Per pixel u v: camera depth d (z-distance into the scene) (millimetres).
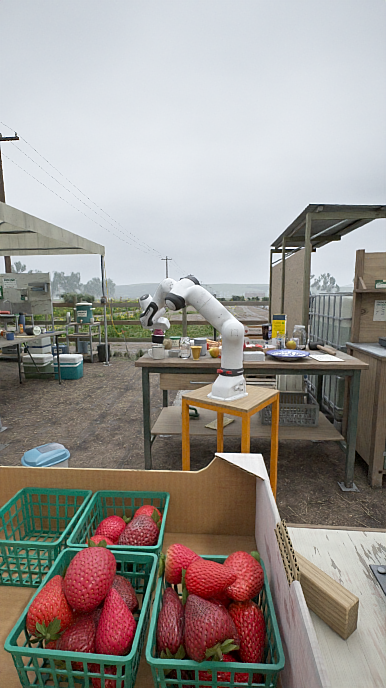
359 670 295
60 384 4599
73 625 277
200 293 1616
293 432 2276
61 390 4306
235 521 455
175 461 2413
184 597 292
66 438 2827
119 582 322
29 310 6608
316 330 3262
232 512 453
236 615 285
